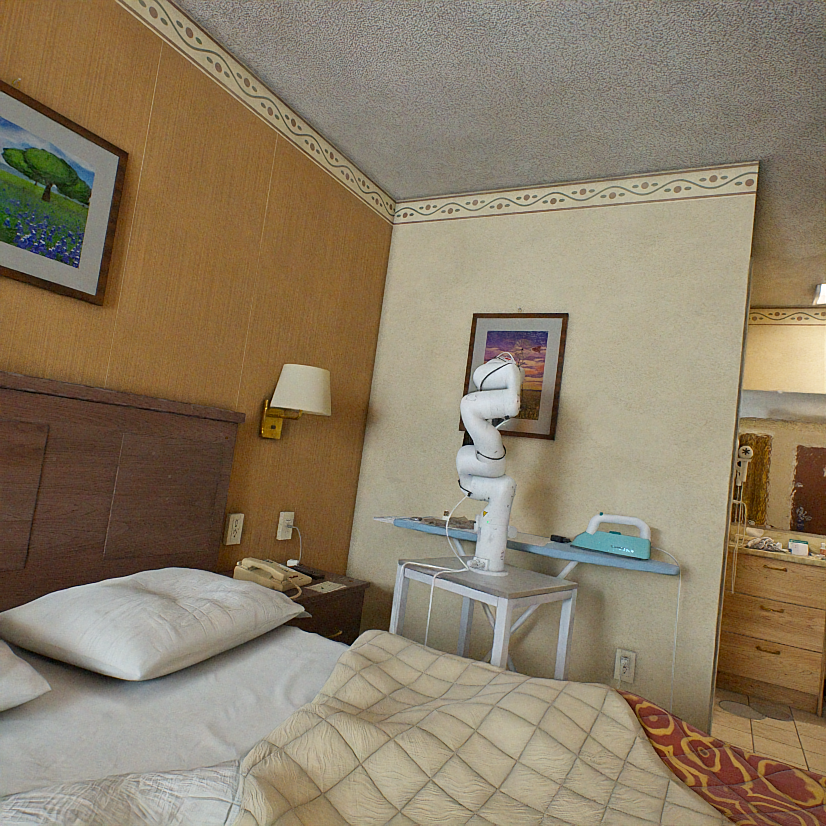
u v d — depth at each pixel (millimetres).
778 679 3282
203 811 768
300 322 2488
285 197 2348
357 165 2753
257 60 2078
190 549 2006
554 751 1037
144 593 1419
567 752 1044
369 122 2379
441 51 1911
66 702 1121
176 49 1860
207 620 1370
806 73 1800
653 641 2261
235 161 2108
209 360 2077
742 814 998
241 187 2142
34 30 1497
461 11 1731
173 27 1845
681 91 1954
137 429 1795
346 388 2820
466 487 1895
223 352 2130
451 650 2636
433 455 2797
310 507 2650
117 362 1770
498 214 2793
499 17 1735
